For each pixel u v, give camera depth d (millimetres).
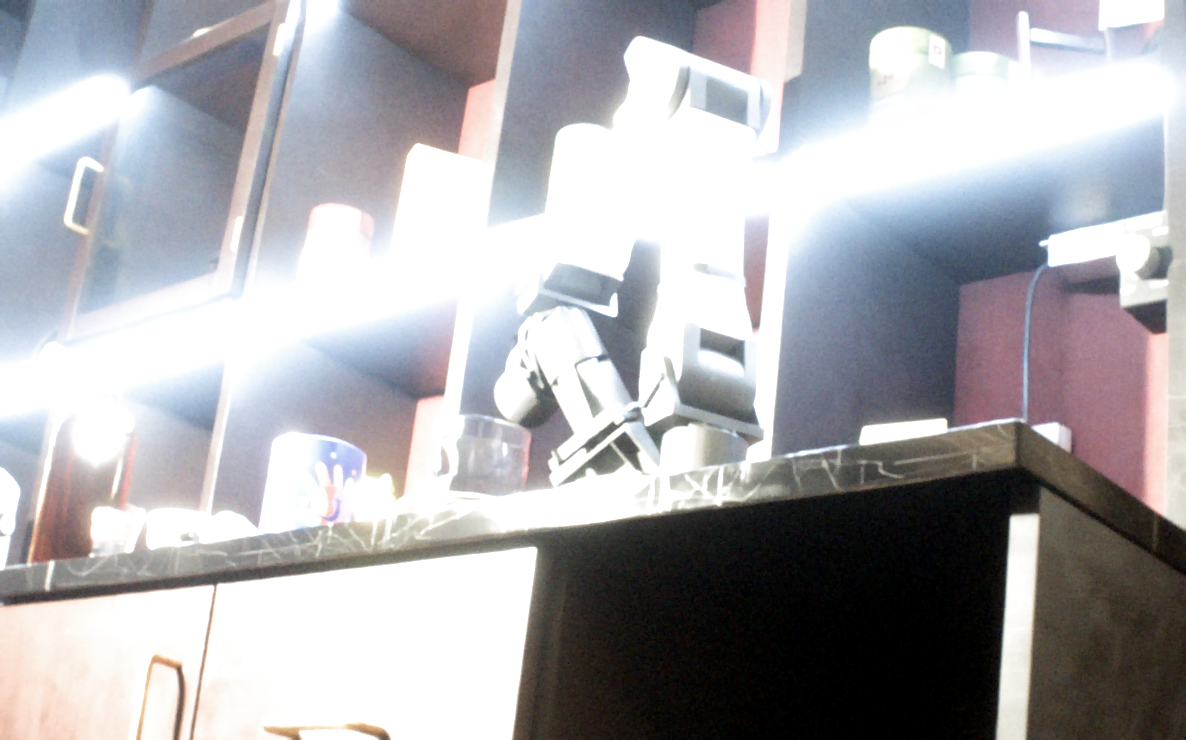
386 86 2324
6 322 2704
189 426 2481
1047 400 1702
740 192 1505
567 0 2021
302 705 1445
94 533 1734
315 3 2252
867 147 1580
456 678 1343
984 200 1640
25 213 2755
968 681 1617
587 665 1336
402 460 2255
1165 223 1363
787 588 1385
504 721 1297
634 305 1953
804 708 1524
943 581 1324
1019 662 1071
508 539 1346
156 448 2434
